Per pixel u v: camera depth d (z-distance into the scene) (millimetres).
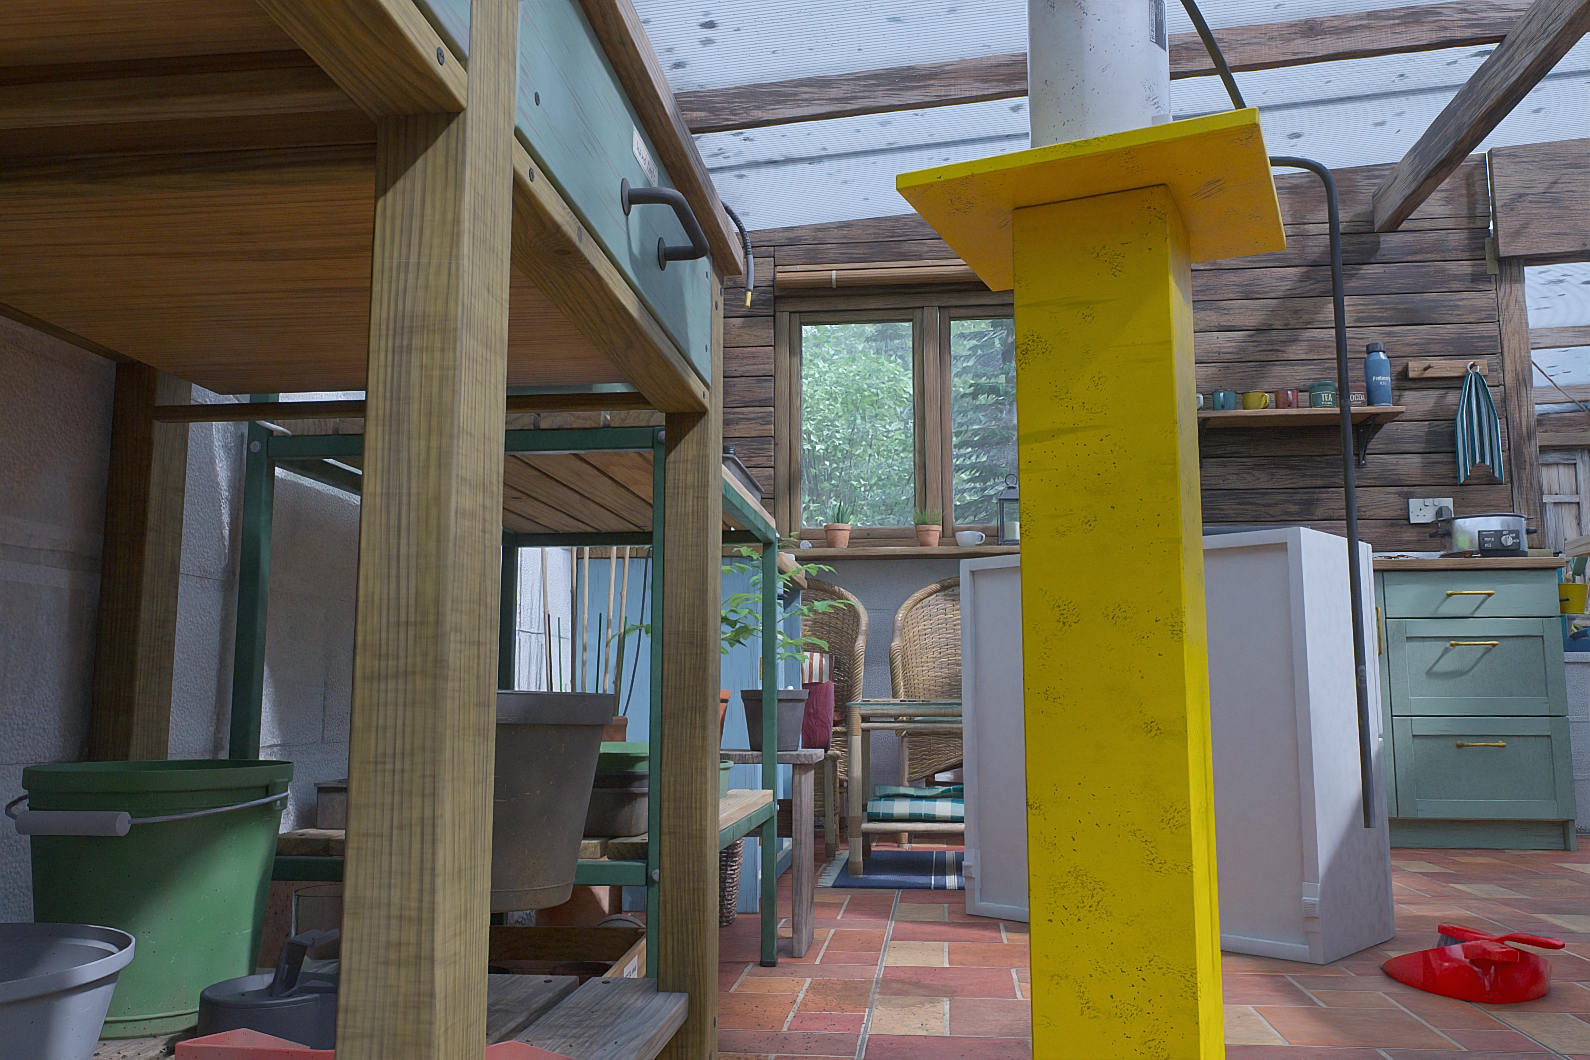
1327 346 4532
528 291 896
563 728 968
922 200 808
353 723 536
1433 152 3993
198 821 964
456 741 540
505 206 612
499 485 598
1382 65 3859
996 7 3392
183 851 957
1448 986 1919
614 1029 970
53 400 1169
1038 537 788
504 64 614
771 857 2167
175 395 1257
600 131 788
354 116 657
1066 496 783
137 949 942
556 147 696
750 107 3701
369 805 530
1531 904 2793
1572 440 7544
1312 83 3946
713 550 1156
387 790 530
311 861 1383
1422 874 3277
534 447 1417
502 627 2275
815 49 3546
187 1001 960
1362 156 4528
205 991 913
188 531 1375
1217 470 4518
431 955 519
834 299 4794
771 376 4766
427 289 558
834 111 3673
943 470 4675
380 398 554
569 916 2272
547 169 683
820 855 3692
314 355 1062
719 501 1192
